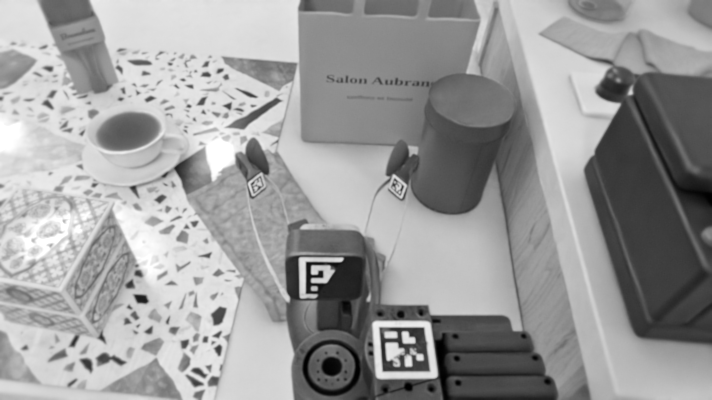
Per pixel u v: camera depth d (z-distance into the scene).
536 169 0.582
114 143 0.666
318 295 0.341
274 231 0.632
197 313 0.565
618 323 0.408
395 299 0.590
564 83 0.623
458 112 0.573
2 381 0.509
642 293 0.389
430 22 0.606
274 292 0.551
